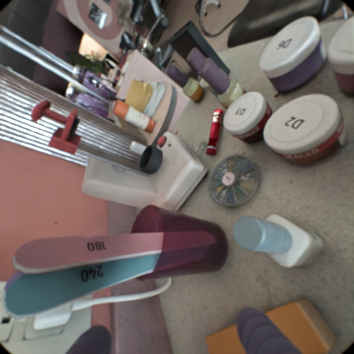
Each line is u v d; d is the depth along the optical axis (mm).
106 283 98
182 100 1239
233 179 191
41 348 140
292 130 125
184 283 215
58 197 337
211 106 291
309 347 97
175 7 4431
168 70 284
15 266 73
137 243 120
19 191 301
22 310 72
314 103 119
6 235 230
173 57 3309
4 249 215
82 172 468
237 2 1979
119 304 207
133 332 191
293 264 107
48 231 264
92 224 324
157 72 1082
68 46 6376
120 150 538
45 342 144
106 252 99
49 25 5960
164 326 214
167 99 614
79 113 488
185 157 227
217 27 2189
